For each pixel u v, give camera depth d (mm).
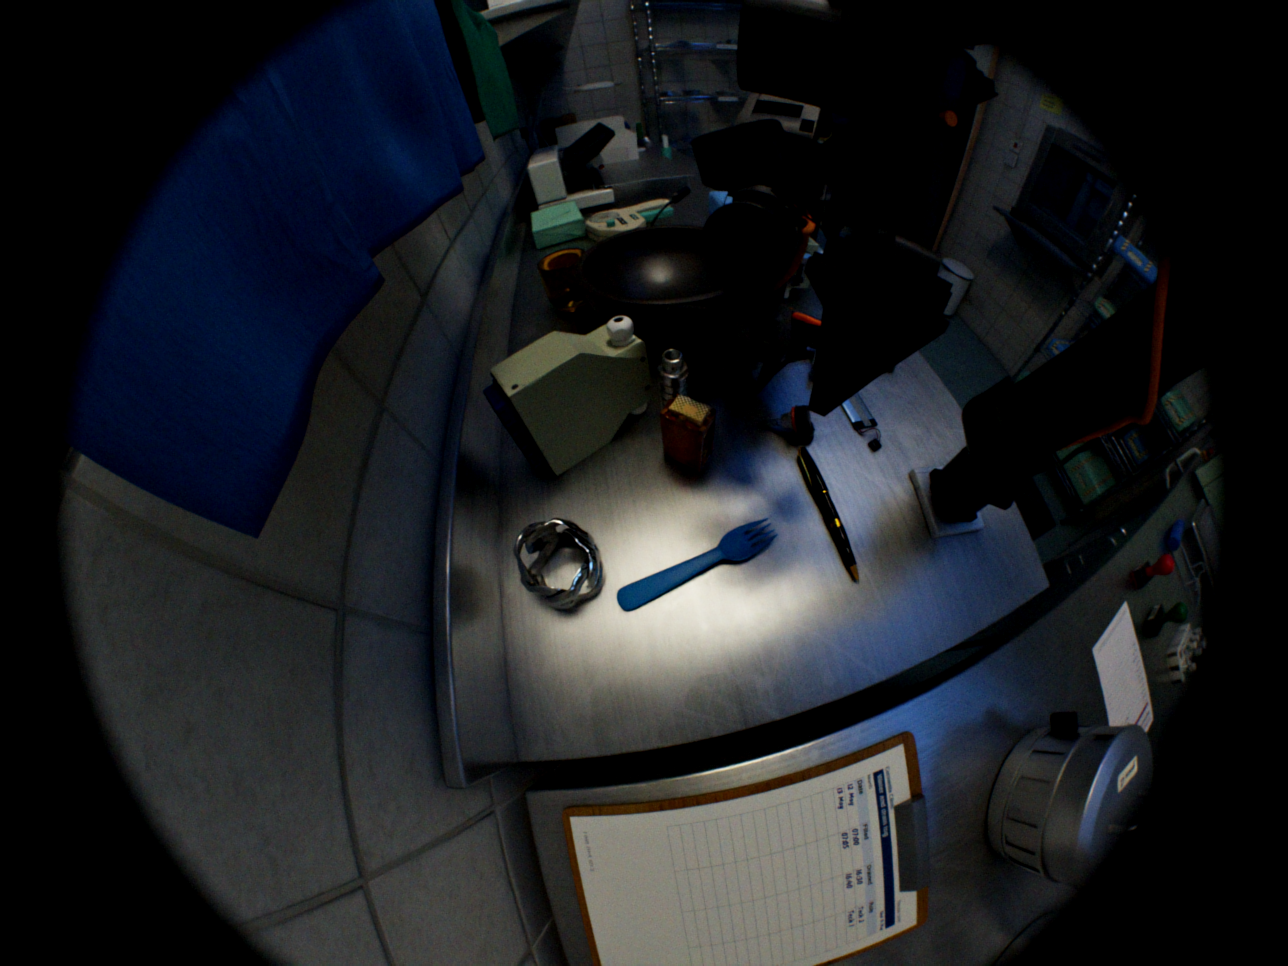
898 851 169
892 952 115
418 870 118
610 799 235
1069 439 143
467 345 364
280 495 121
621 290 471
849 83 67
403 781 146
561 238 637
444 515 264
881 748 220
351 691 138
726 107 1405
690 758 377
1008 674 219
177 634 54
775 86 84
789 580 300
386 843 110
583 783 255
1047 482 1141
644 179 680
